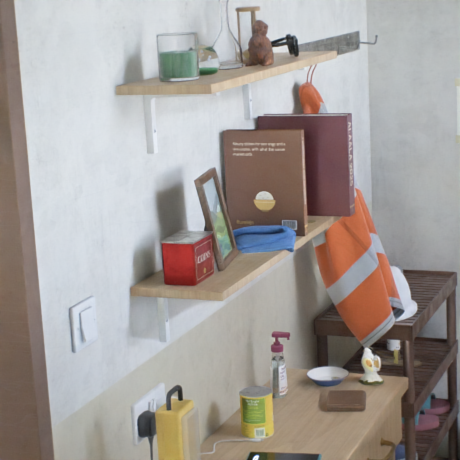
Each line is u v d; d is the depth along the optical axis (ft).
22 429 6.884
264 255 8.593
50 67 6.894
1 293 6.737
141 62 7.966
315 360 11.631
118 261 7.749
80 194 7.262
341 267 10.711
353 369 12.427
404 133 13.034
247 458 8.623
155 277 8.129
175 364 8.616
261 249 8.716
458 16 12.556
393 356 12.771
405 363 11.216
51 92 6.912
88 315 7.308
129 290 7.906
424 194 13.096
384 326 10.739
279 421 9.383
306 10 11.061
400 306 10.939
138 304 8.036
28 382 6.798
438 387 13.510
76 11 7.150
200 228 8.956
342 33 12.120
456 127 12.811
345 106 12.294
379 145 13.166
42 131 6.834
